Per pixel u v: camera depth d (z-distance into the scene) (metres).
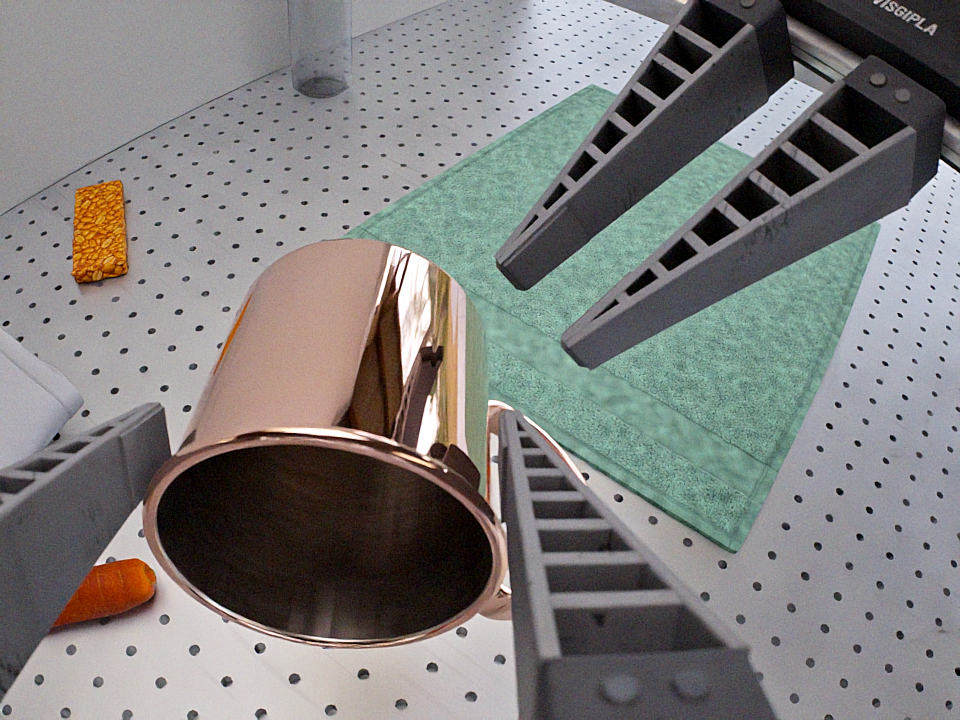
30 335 0.444
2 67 0.456
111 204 0.524
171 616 0.333
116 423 0.147
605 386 0.461
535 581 0.088
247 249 0.522
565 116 0.696
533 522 0.106
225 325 0.469
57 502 0.115
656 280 0.159
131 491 0.145
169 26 0.573
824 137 0.150
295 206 0.562
